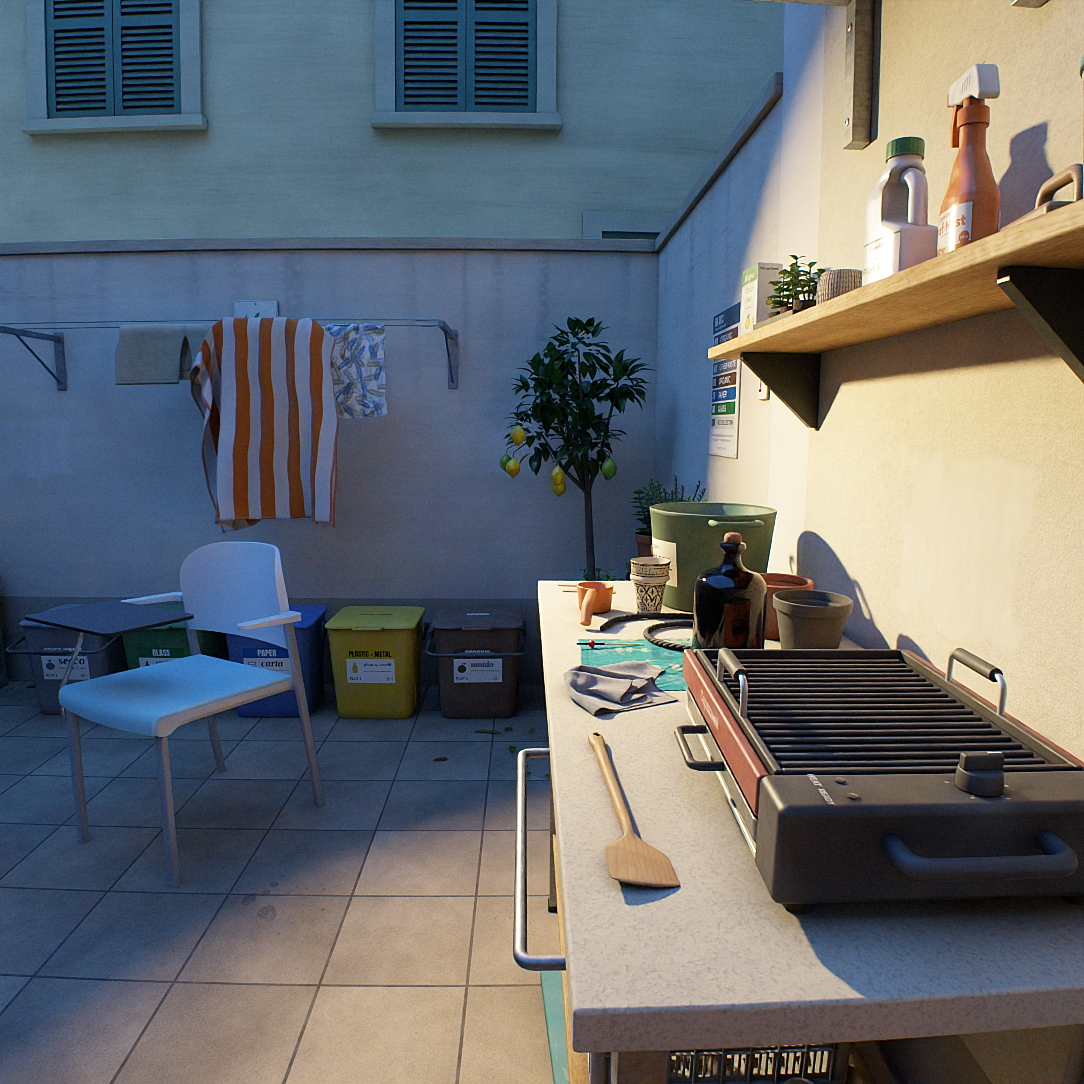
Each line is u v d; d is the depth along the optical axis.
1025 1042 0.826
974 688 0.958
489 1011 1.548
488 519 3.463
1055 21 0.776
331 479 2.924
